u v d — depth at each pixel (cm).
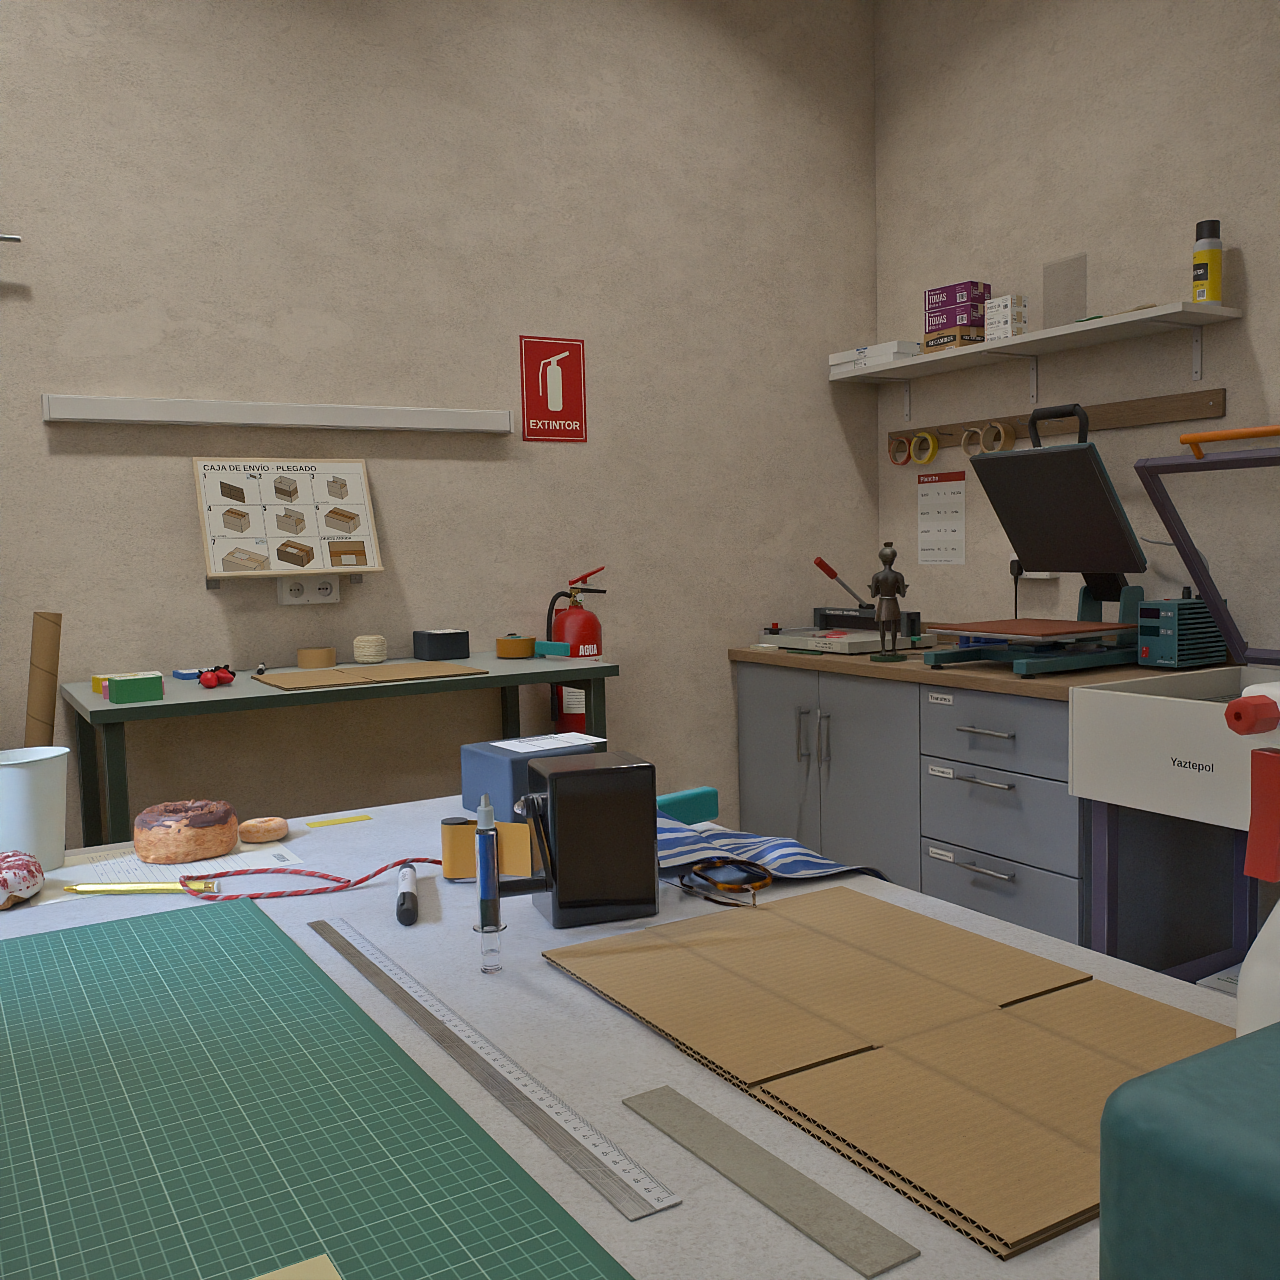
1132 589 316.6
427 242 325.9
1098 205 330.5
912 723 317.9
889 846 328.8
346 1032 74.2
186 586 299.0
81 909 102.5
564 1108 63.8
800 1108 61.9
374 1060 70.1
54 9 276.7
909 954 84.2
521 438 343.6
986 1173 55.2
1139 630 298.3
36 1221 54.0
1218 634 297.8
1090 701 256.4
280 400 308.2
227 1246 51.7
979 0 361.7
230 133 298.1
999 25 355.9
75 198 281.2
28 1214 54.6
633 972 82.1
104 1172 58.2
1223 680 288.1
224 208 298.4
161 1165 58.7
